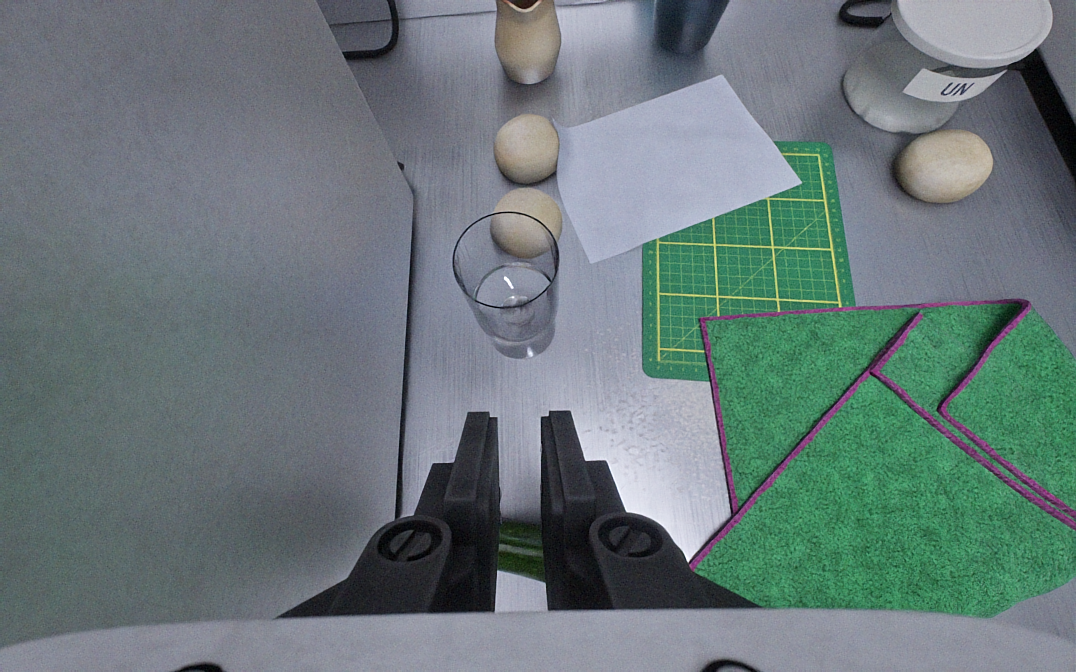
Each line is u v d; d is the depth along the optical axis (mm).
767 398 370
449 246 440
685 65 492
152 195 143
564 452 89
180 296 152
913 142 418
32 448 107
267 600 189
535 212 401
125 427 130
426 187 463
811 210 423
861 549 330
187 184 157
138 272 137
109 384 126
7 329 103
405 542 69
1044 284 392
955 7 380
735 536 338
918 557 320
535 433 379
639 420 377
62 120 117
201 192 163
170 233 149
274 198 207
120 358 130
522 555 317
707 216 428
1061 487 326
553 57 470
